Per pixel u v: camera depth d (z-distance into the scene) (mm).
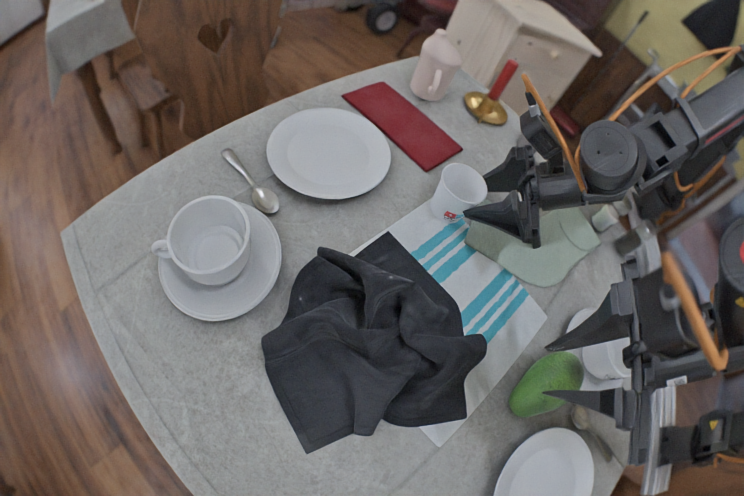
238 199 392
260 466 275
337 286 359
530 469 321
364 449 307
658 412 379
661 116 263
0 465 454
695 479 346
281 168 406
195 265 322
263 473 272
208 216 330
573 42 811
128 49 1479
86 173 1086
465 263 429
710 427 256
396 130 496
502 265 439
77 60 645
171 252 273
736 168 1212
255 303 327
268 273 347
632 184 276
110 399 794
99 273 305
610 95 1741
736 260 107
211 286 331
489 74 943
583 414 371
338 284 352
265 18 572
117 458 716
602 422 377
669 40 1170
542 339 410
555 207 359
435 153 495
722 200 1398
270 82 1546
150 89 798
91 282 298
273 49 1687
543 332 415
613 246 533
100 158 1134
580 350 407
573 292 458
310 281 344
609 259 514
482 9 861
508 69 495
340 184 424
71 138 1128
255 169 416
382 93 531
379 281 324
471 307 404
